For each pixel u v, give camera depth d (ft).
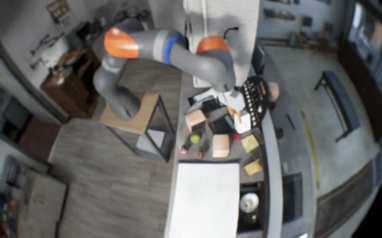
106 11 9.684
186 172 2.389
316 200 2.513
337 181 2.324
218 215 1.752
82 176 5.797
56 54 7.319
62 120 8.002
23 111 8.909
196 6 2.052
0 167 3.008
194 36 2.503
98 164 6.136
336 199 1.758
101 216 4.427
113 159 6.204
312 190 1.341
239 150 2.425
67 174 5.930
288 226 1.128
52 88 6.087
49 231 3.121
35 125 8.926
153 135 5.754
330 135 3.915
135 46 1.704
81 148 6.874
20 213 2.151
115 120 3.795
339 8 4.086
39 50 6.006
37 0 5.003
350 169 2.068
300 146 2.021
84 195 5.129
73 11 8.194
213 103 3.205
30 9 4.737
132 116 3.725
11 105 7.649
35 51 5.588
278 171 1.606
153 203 4.662
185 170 2.418
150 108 3.817
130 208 4.619
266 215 1.436
